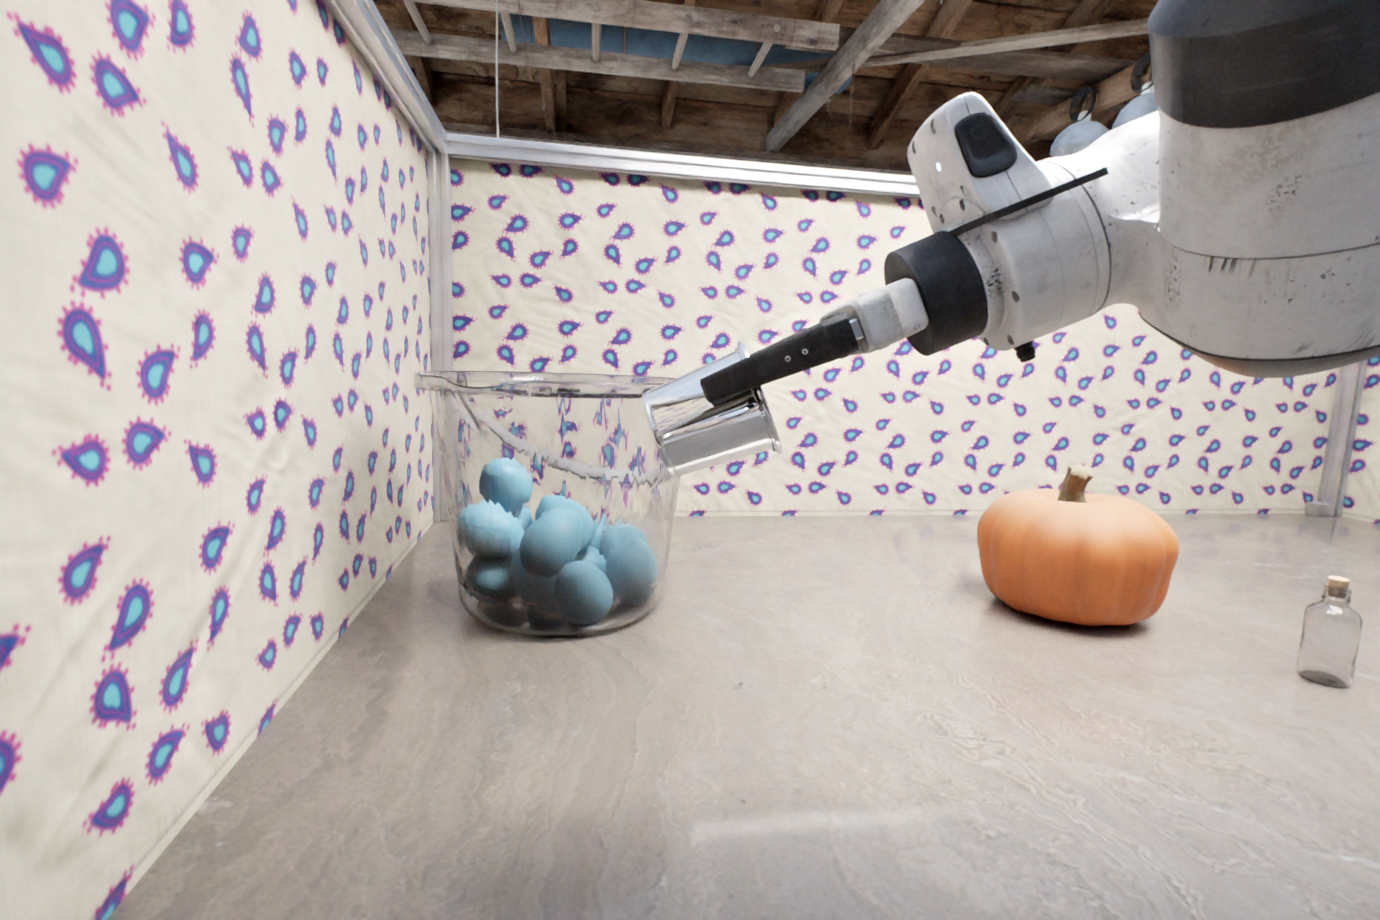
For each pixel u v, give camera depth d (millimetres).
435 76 3560
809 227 1213
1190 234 281
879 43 2503
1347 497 1463
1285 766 514
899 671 644
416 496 1009
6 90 276
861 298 328
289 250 547
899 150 4040
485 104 3637
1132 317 1352
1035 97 3245
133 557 356
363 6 638
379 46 701
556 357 1166
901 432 1299
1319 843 431
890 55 2851
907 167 3954
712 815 431
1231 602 882
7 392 277
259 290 495
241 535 472
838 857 399
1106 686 631
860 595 852
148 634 370
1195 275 289
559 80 3434
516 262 1134
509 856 391
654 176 1154
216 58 435
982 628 759
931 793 462
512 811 429
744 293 1209
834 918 356
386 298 834
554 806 435
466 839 403
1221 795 475
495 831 410
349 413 698
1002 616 799
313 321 598
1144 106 2679
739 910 358
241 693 476
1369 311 259
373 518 788
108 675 339
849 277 1239
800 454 1269
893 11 2324
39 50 293
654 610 776
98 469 329
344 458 684
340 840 399
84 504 320
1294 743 547
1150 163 330
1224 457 1436
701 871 384
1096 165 338
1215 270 279
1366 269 251
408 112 894
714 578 897
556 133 3616
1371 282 254
